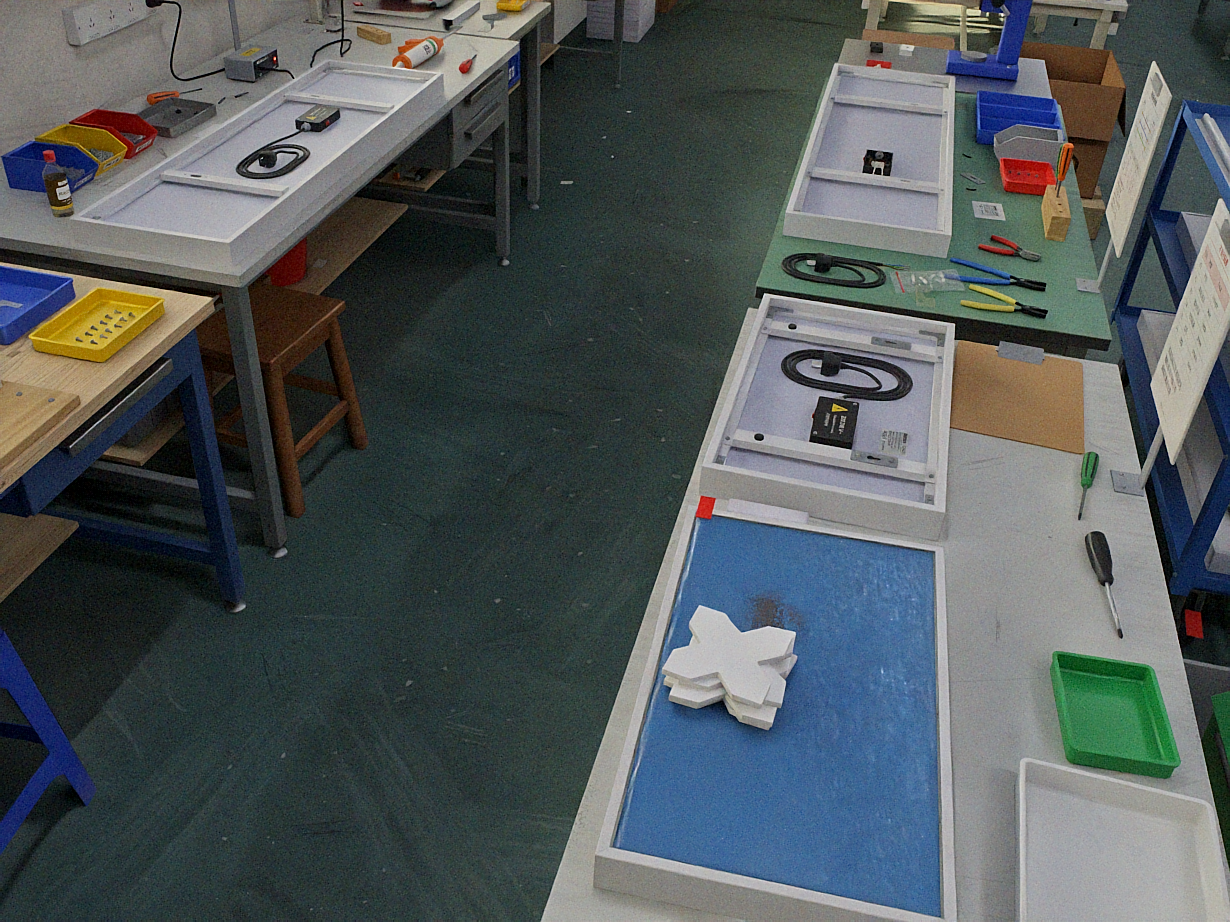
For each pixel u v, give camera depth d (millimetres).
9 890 2009
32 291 2180
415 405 3340
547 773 2267
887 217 2590
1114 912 1181
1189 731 1394
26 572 2416
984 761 1343
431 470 3081
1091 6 4764
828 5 7451
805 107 5725
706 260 4225
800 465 1775
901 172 2825
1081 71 4765
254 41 3592
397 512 2926
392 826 2150
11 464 1736
